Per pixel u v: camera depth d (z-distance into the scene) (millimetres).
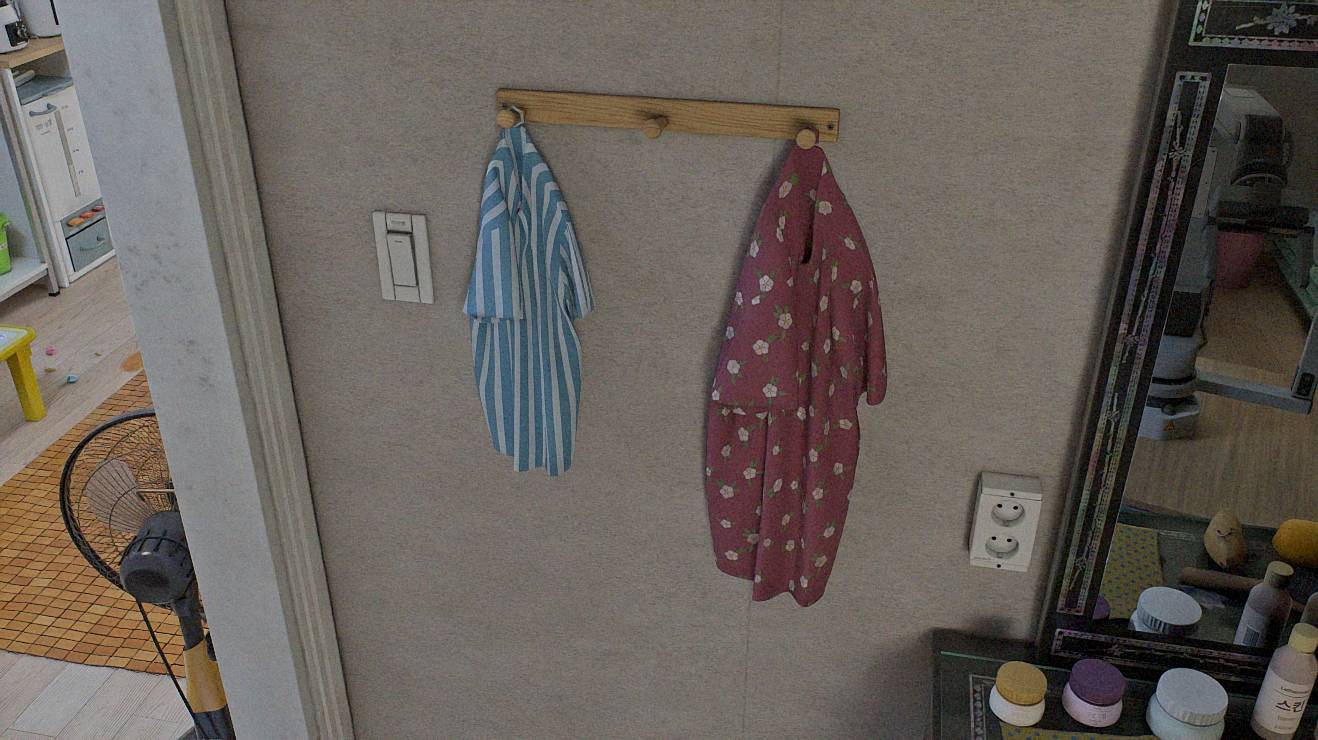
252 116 1401
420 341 1508
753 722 1712
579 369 1436
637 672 1713
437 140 1364
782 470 1420
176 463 1525
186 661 1961
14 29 3807
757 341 1297
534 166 1303
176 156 1296
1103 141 1204
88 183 4209
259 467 1514
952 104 1218
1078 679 1381
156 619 2592
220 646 1683
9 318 3933
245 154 1372
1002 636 1540
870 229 1304
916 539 1494
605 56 1272
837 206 1251
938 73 1206
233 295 1407
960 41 1186
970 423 1396
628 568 1620
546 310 1380
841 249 1280
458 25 1291
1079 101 1190
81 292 4116
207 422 1478
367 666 1831
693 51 1249
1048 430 1378
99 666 2469
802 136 1195
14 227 4064
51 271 4052
